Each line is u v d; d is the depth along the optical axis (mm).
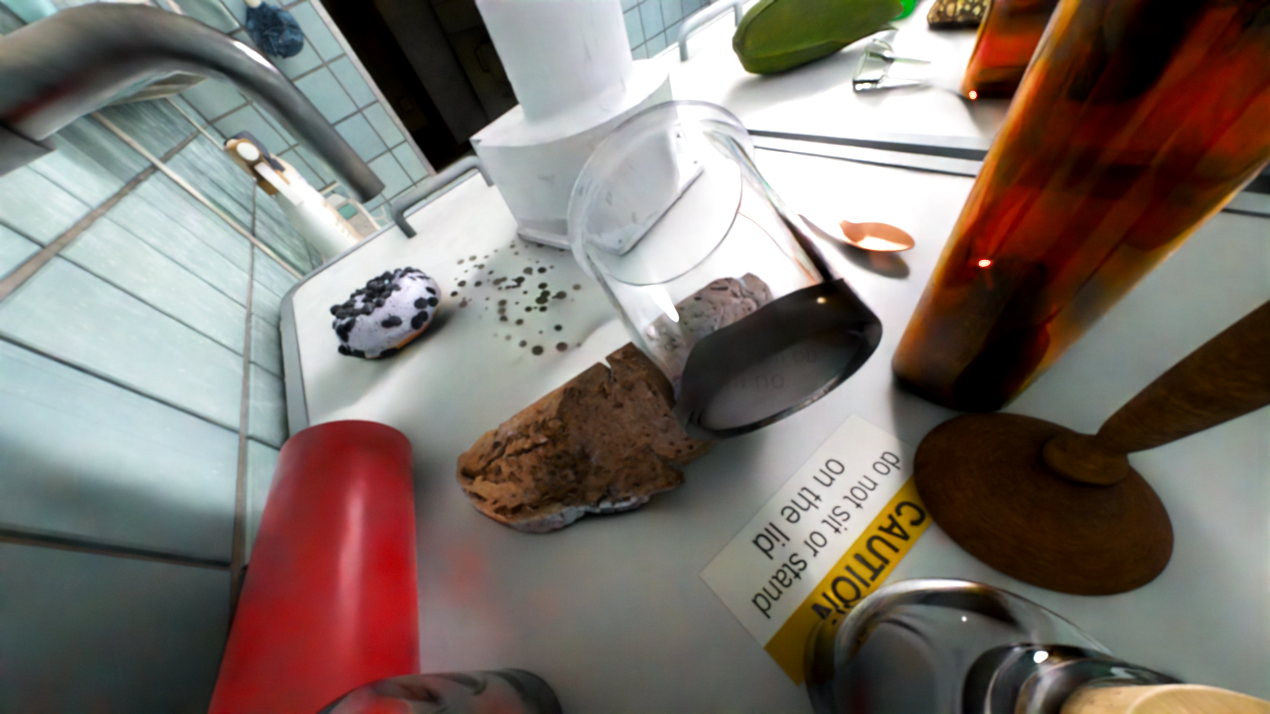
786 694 105
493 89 2422
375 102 1059
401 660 116
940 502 118
